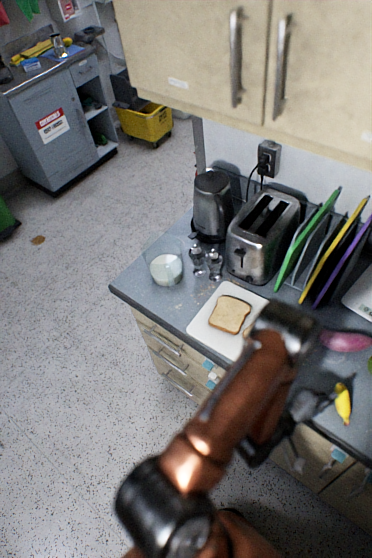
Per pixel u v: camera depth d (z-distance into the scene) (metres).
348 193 1.165
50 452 1.818
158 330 1.340
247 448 0.743
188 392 1.547
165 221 2.748
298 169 1.224
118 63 3.406
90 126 3.347
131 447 1.797
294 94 0.688
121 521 0.504
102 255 2.596
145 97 0.977
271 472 1.676
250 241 1.073
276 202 1.161
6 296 2.450
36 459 1.805
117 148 3.407
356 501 1.222
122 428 1.856
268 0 0.606
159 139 3.434
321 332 1.030
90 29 2.968
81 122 2.836
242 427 0.530
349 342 1.000
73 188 3.100
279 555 0.649
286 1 0.590
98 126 3.263
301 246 1.071
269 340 0.577
